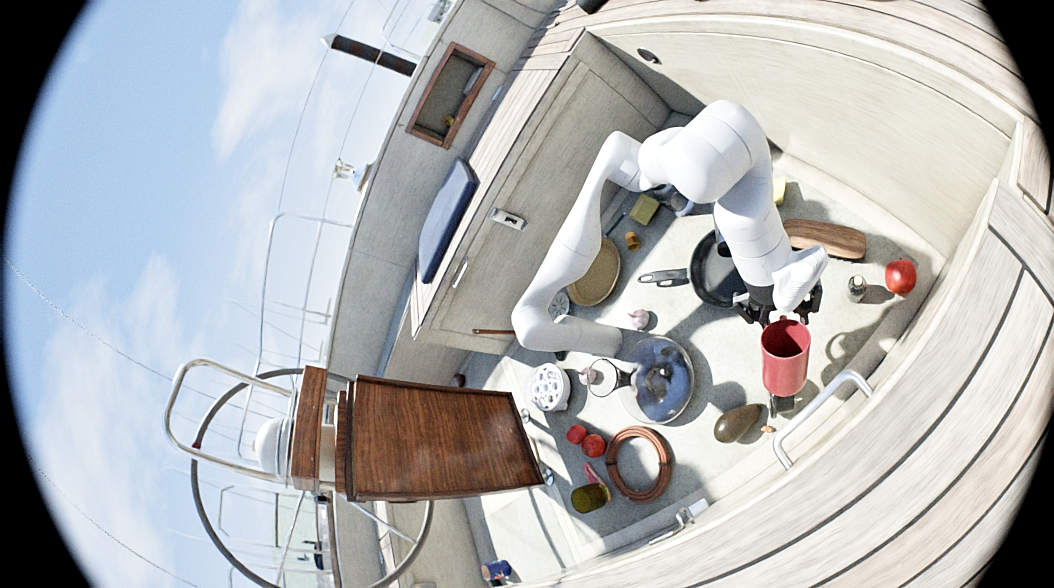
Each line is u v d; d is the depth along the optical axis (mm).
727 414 508
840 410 324
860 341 355
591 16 611
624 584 233
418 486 631
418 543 737
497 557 1011
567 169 894
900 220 301
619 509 684
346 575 923
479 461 786
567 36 694
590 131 833
